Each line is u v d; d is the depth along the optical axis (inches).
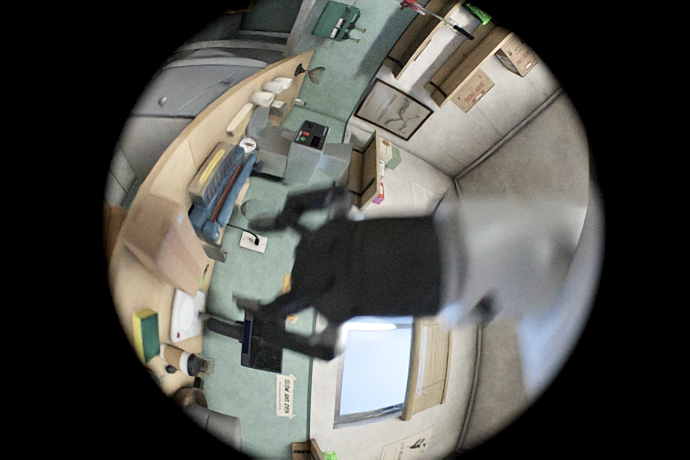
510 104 34.21
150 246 5.21
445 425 23.86
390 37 27.19
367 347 32.09
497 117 40.96
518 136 41.37
